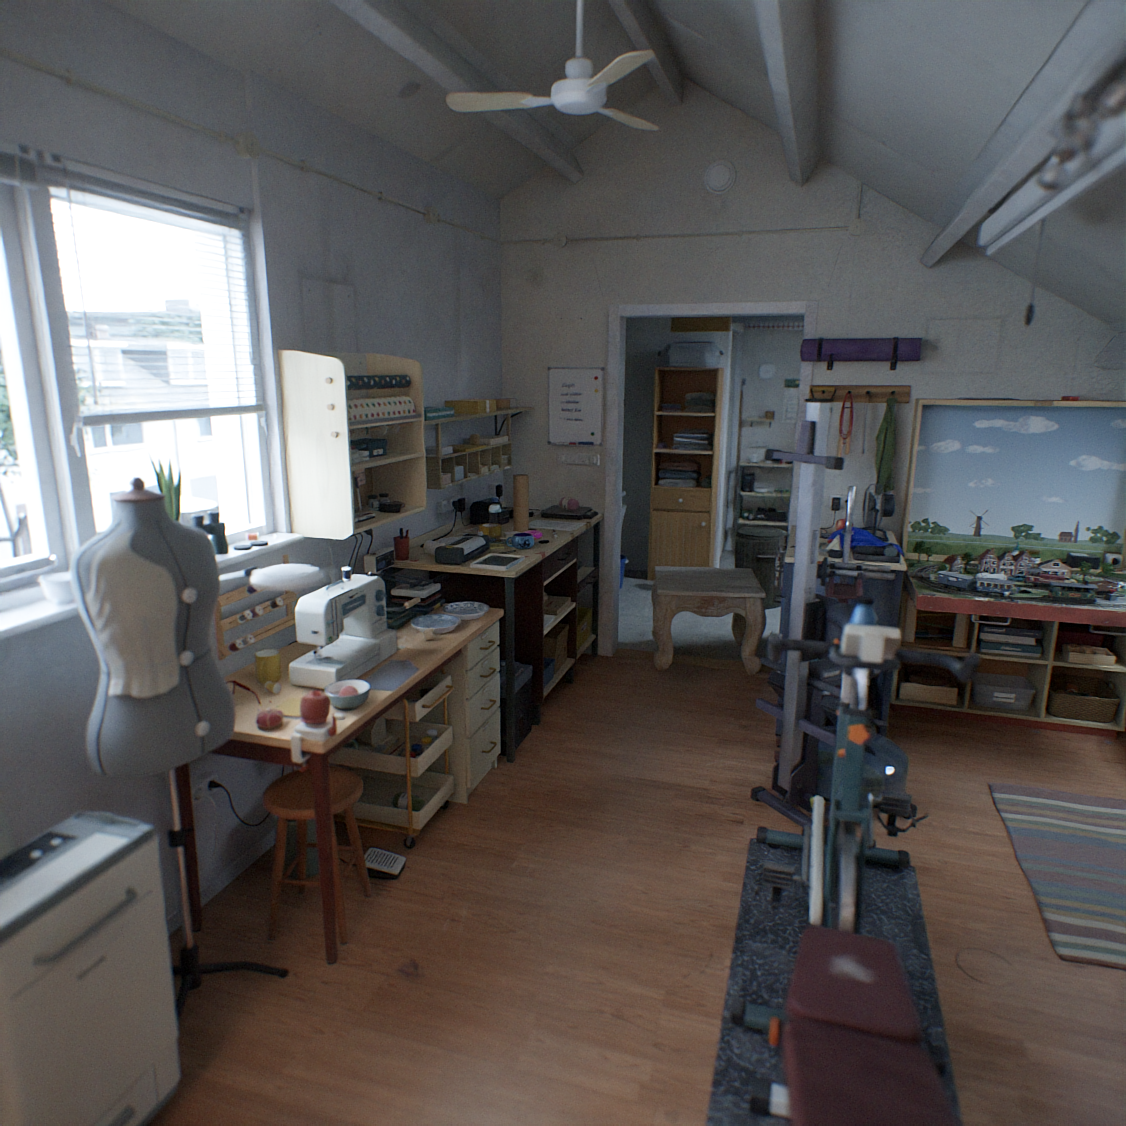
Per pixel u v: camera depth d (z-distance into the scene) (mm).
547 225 4675
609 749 3889
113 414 2296
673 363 6519
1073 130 1350
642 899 2801
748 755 3841
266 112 2774
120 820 1888
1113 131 1490
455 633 3214
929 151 3090
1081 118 1590
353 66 2930
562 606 4393
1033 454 4202
